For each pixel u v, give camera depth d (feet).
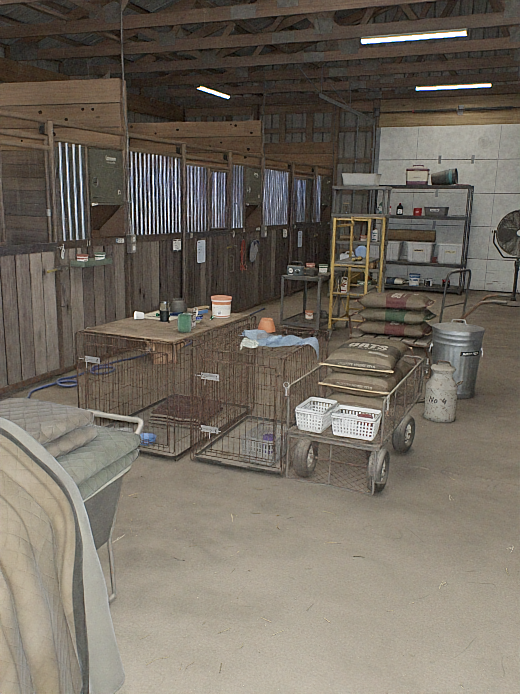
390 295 21.335
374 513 11.824
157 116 45.765
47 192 19.055
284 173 35.884
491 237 41.030
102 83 22.092
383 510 11.947
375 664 8.016
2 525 6.209
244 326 15.886
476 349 18.579
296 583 9.629
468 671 7.951
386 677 7.808
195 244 27.039
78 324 20.935
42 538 6.600
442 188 38.989
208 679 7.704
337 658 8.100
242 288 32.326
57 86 22.802
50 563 6.762
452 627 8.746
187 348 24.286
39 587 6.407
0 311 17.574
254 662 7.996
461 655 8.221
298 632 8.557
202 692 7.505
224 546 10.592
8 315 17.846
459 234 41.730
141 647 8.217
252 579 9.702
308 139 44.853
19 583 6.216
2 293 17.597
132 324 15.017
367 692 7.567
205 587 9.481
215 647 8.241
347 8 22.382
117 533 10.930
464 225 38.896
